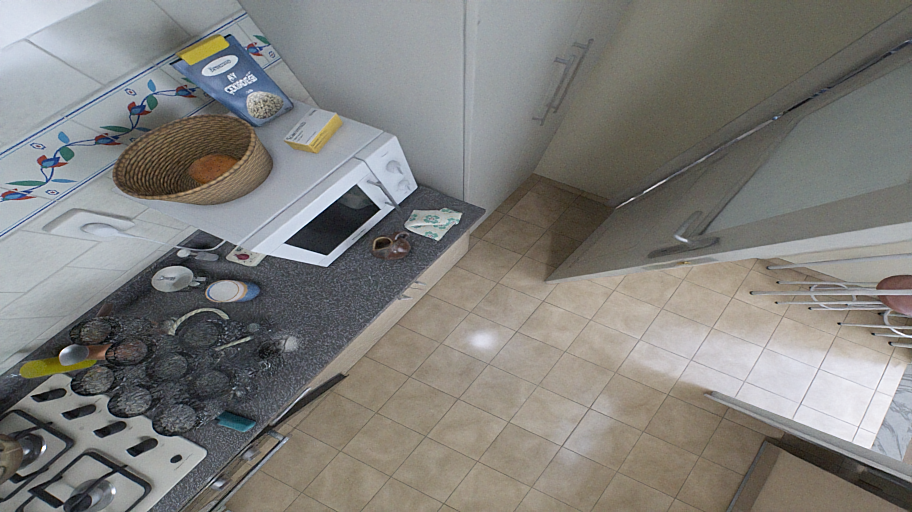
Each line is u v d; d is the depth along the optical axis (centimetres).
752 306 155.9
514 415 139.3
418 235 73.8
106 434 56.4
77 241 51.9
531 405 140.6
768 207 52.3
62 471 55.8
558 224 170.9
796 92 76.3
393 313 109.5
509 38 40.1
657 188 132.0
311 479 131.0
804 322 153.3
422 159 75.4
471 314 154.3
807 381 144.2
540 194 177.2
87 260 55.5
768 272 161.9
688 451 134.8
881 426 138.0
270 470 132.0
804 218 40.6
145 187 42.5
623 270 81.0
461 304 155.9
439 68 41.3
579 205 174.8
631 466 132.8
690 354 148.2
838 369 146.0
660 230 82.3
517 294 157.7
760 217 51.7
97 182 47.9
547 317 153.8
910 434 136.6
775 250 42.3
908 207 30.0
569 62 58.9
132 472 57.1
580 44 60.7
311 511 127.2
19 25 18.5
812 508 105.1
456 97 46.0
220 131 46.2
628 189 149.4
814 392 142.7
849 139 50.3
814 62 69.4
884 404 141.1
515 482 130.7
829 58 67.1
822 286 159.5
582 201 175.7
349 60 47.7
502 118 61.6
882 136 44.3
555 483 130.7
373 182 55.1
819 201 43.2
